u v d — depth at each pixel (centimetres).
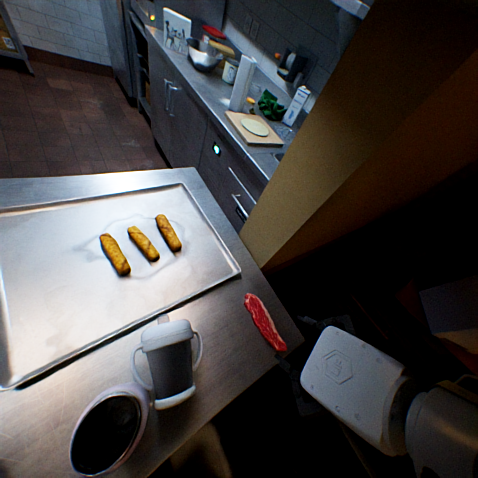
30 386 28.9
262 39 150.2
